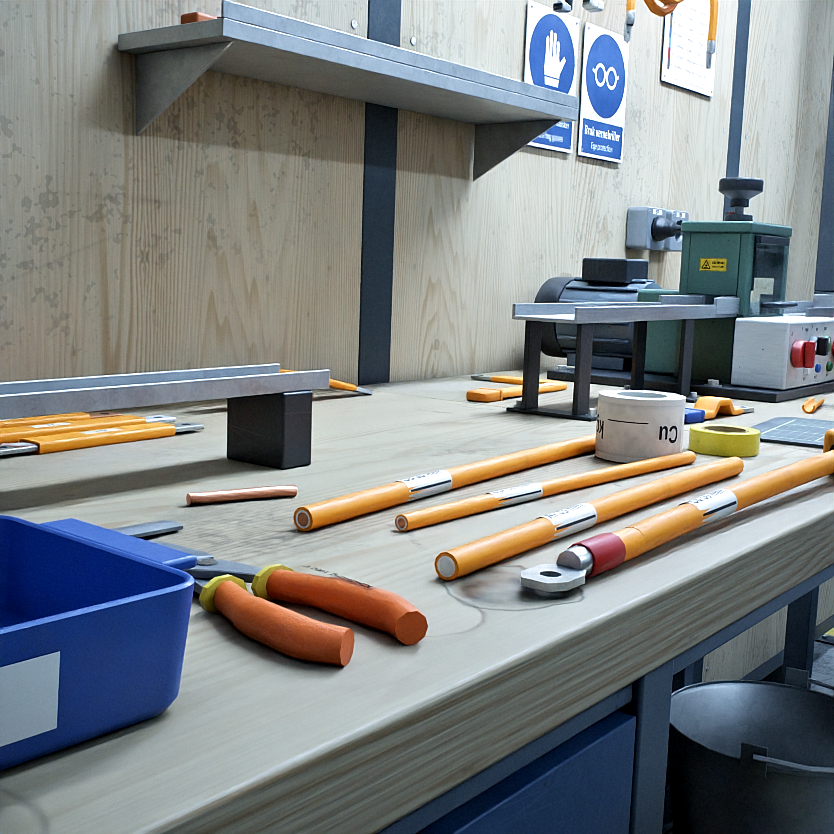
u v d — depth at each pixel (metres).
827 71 2.514
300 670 0.403
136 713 0.346
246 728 0.352
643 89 1.841
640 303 1.327
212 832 0.306
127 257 1.067
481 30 1.472
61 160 0.999
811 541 0.688
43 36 0.971
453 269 1.482
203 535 0.594
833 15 2.504
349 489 0.727
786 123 2.355
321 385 0.810
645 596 0.512
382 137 1.337
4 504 0.650
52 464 0.778
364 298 1.344
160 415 0.988
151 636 0.344
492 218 1.540
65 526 0.420
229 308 1.177
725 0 2.051
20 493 0.681
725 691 1.550
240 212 1.174
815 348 1.326
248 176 1.177
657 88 1.880
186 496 0.665
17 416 0.617
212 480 0.741
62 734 0.325
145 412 1.049
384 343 1.384
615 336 1.511
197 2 1.099
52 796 0.304
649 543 0.572
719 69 2.064
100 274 1.045
